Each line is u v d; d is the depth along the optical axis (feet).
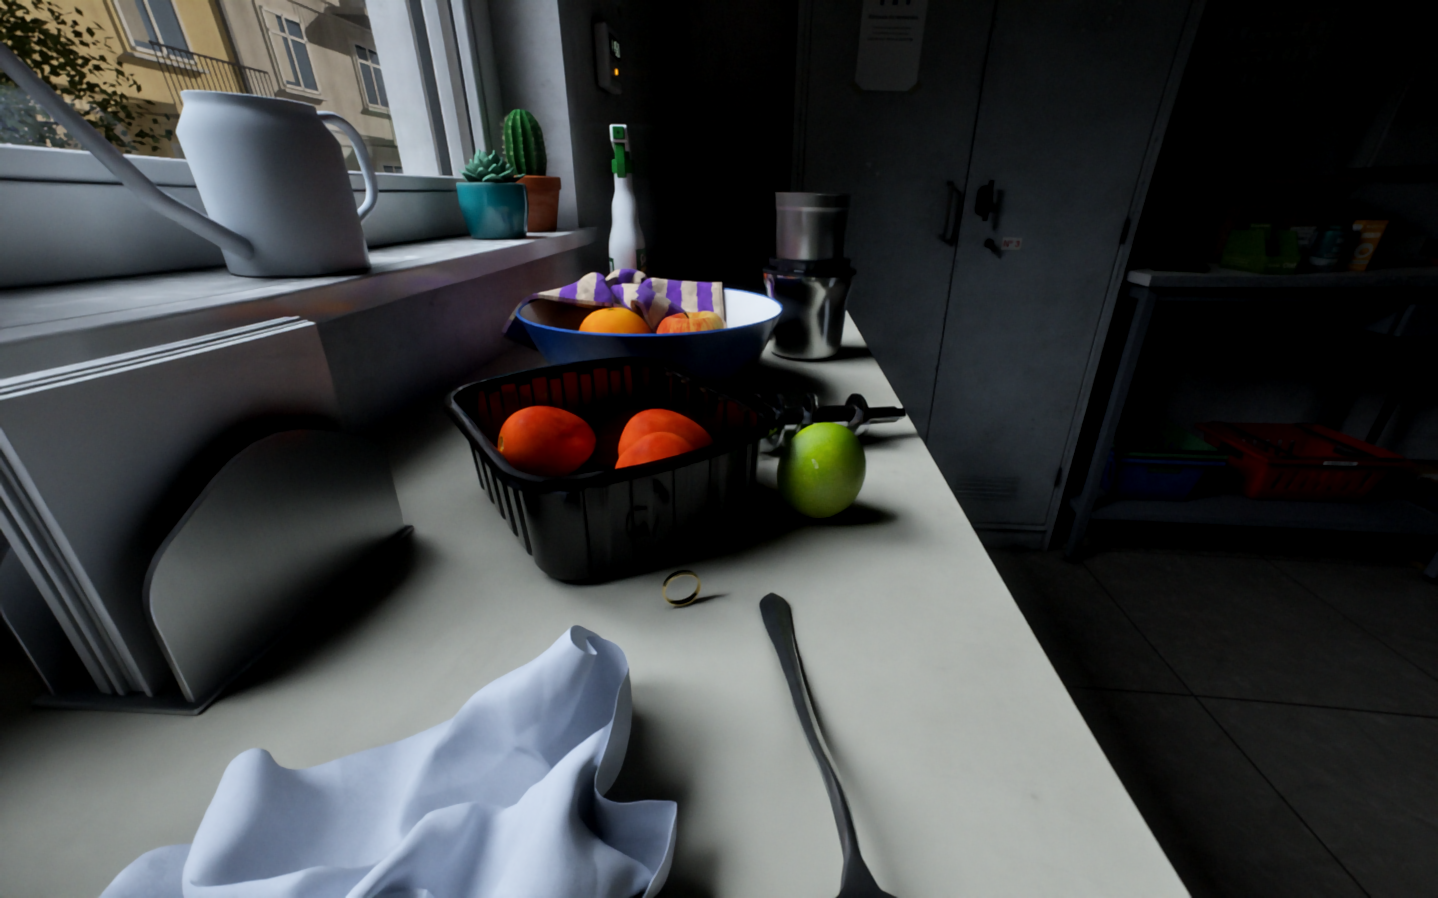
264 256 1.293
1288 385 6.941
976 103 4.591
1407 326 4.918
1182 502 5.981
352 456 0.954
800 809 0.615
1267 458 5.755
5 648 0.830
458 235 2.548
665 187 5.518
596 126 3.355
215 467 0.789
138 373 0.696
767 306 1.943
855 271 2.151
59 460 0.632
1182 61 4.412
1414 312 4.872
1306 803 3.728
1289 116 5.869
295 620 0.860
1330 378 6.881
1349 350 6.743
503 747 0.604
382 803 0.615
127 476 0.691
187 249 1.384
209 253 1.434
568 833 0.464
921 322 5.311
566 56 2.849
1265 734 4.172
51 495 0.627
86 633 0.698
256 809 0.530
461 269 1.807
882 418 1.516
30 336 0.792
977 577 0.990
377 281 1.426
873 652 0.826
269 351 0.858
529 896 0.429
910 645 0.840
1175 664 4.750
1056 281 5.091
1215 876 3.316
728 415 1.216
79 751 0.682
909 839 0.588
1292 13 5.556
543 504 0.881
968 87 4.551
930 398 5.598
